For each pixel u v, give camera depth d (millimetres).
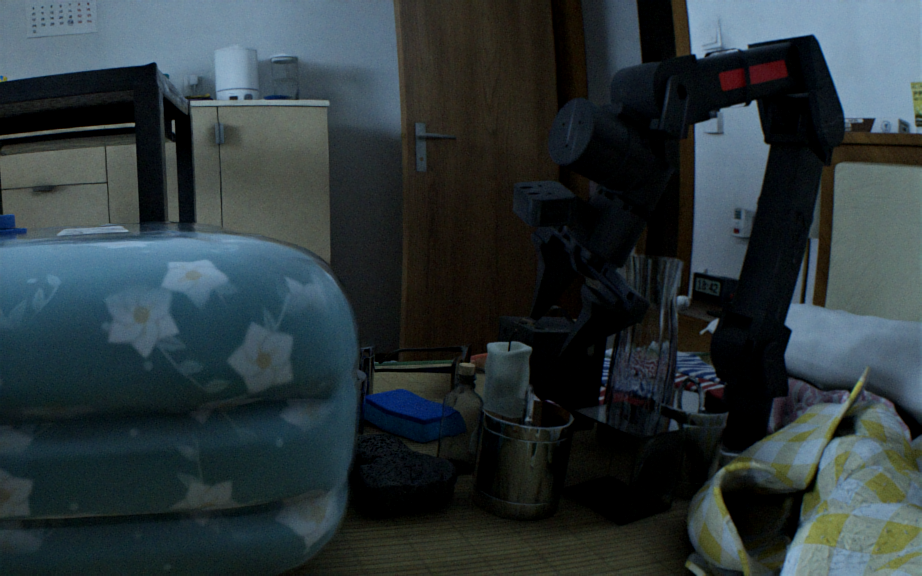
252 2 2395
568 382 611
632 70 414
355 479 513
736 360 464
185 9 2423
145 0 2422
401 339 2325
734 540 280
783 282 425
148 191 1346
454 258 2233
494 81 2059
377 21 2374
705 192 1386
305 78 2470
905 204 603
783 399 536
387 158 2536
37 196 2271
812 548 215
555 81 2069
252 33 2433
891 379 475
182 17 2434
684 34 1312
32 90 1352
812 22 842
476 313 2299
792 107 394
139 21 2449
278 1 2386
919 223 576
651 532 402
